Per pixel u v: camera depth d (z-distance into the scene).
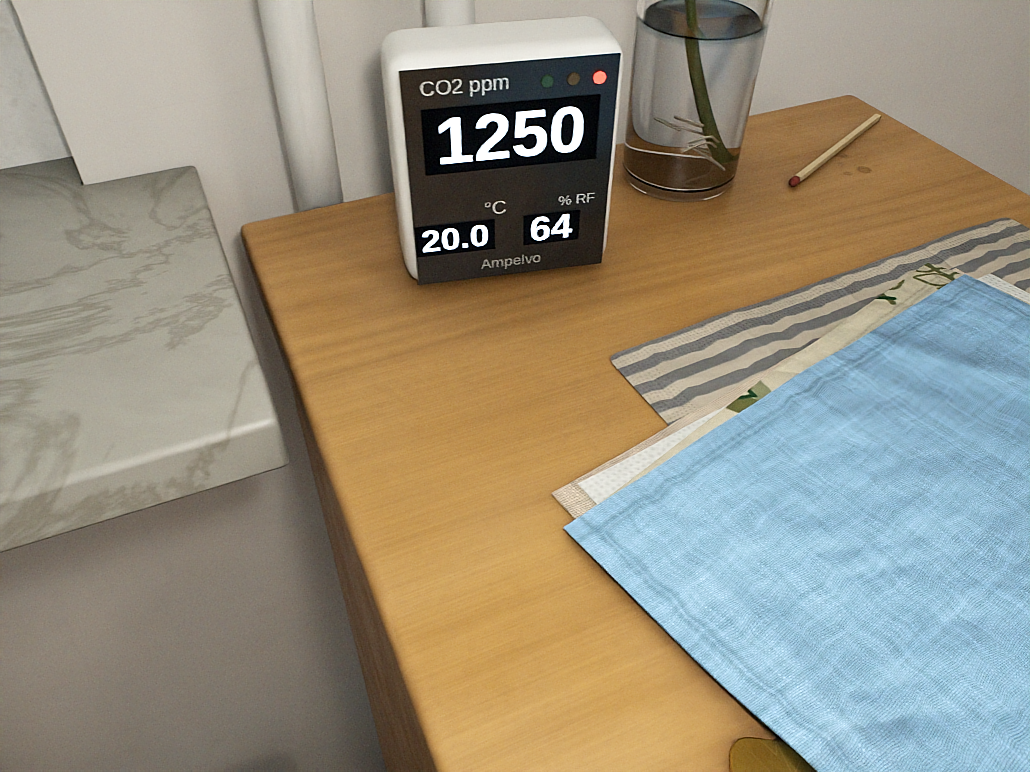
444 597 0.224
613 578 0.228
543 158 0.294
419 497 0.249
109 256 0.337
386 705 0.439
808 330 0.306
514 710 0.201
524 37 0.276
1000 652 0.205
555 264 0.327
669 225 0.361
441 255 0.313
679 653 0.212
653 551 0.230
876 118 0.432
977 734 0.190
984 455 0.253
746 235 0.355
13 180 0.382
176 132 0.384
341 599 0.666
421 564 0.232
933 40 0.542
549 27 0.283
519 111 0.280
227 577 0.593
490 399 0.281
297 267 0.338
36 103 0.379
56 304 0.313
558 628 0.217
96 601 0.555
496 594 0.225
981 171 0.396
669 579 0.223
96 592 0.550
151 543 0.542
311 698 0.742
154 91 0.369
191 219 0.357
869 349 0.290
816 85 0.525
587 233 0.320
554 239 0.318
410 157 0.284
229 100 0.384
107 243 0.344
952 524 0.232
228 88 0.381
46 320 0.306
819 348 0.292
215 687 0.672
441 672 0.208
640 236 0.355
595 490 0.249
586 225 0.318
